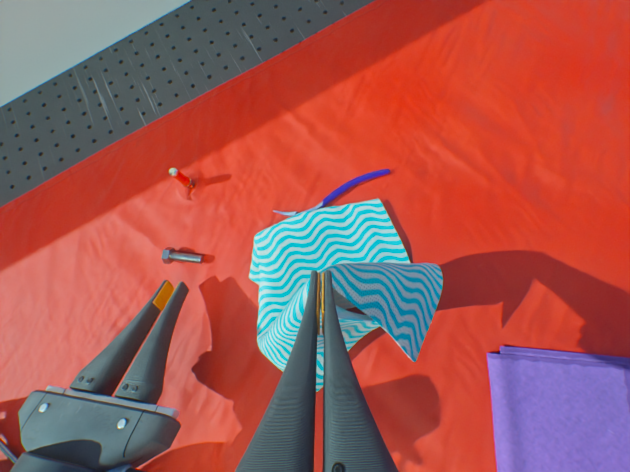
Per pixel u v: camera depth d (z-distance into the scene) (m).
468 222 0.310
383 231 0.310
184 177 0.339
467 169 0.323
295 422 0.091
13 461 0.309
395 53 0.367
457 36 0.361
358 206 0.316
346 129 0.352
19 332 0.348
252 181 0.353
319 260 0.311
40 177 0.396
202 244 0.343
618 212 0.293
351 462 0.081
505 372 0.267
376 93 0.358
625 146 0.306
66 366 0.331
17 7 0.352
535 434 0.258
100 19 0.400
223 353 0.312
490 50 0.351
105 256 0.356
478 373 0.278
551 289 0.286
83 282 0.352
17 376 0.336
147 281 0.342
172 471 0.293
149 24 0.432
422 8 0.376
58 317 0.346
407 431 0.275
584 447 0.251
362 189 0.333
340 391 0.098
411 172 0.330
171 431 0.216
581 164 0.308
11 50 0.384
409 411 0.278
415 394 0.281
